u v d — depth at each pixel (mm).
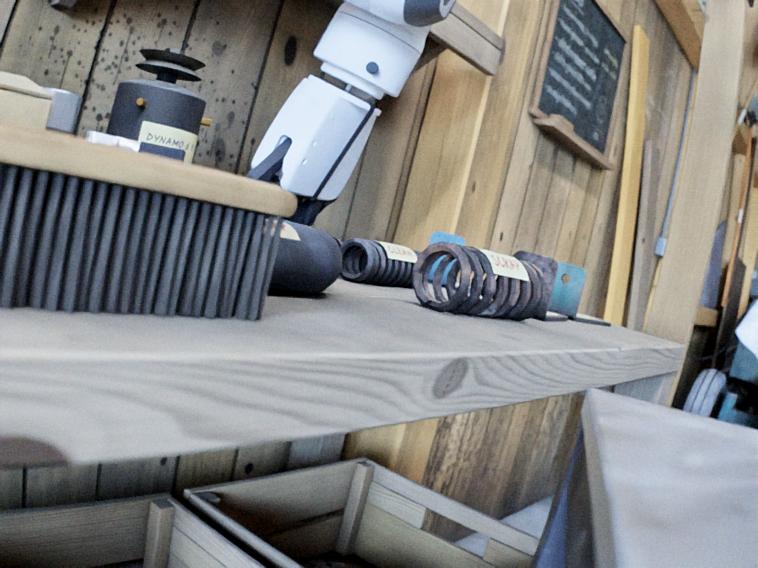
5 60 694
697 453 258
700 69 951
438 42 1034
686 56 2919
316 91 574
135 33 838
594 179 2245
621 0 2128
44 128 486
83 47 780
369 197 1324
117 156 237
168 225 270
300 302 427
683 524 167
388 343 354
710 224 937
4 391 173
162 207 271
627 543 148
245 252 317
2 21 671
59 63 759
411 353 344
